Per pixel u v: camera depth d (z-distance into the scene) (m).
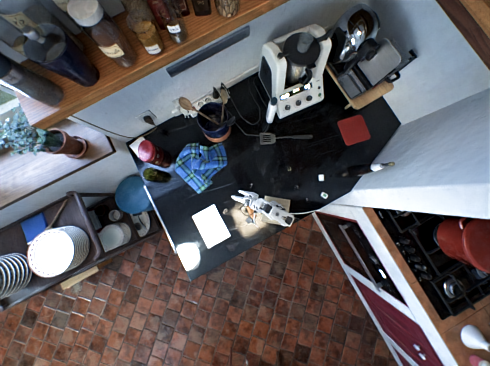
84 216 0.906
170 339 1.615
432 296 0.847
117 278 1.676
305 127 0.955
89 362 1.589
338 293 1.666
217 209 0.901
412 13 0.709
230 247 0.878
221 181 0.918
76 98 0.420
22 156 0.822
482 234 0.711
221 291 1.665
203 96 0.929
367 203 0.855
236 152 0.937
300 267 1.698
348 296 1.664
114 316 1.637
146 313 1.641
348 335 1.621
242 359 1.596
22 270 0.870
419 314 0.912
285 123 0.958
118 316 1.636
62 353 1.598
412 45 0.758
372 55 0.717
